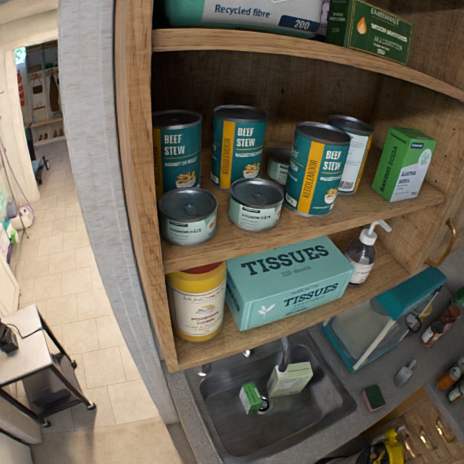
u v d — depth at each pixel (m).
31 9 1.626
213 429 0.822
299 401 1.073
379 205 0.443
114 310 0.756
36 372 1.061
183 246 0.334
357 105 0.628
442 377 0.900
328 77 0.553
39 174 3.743
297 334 1.156
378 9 0.228
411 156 0.405
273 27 0.224
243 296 0.464
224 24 0.206
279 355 1.108
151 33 0.163
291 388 1.045
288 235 0.366
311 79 0.544
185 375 0.978
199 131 0.360
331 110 0.611
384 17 0.236
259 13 0.204
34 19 1.972
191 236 0.327
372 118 0.664
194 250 0.330
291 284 0.491
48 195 3.439
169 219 0.317
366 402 0.895
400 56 0.276
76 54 0.365
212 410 1.027
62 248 2.696
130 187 0.295
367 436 1.465
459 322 1.185
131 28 0.155
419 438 0.979
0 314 1.601
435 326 1.091
